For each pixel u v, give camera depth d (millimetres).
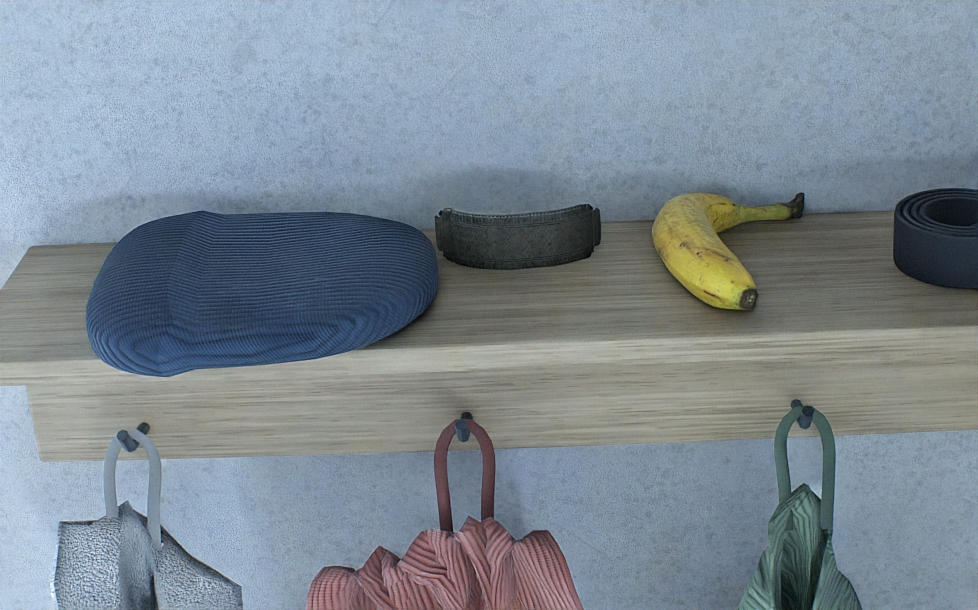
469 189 1191
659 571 1316
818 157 1174
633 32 1141
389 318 1029
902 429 1154
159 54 1157
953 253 1050
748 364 1137
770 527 1096
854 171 1177
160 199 1201
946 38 1136
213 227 1149
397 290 1044
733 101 1159
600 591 1325
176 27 1149
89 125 1179
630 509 1294
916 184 1179
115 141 1184
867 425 1153
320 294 1038
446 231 1133
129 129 1180
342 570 1110
